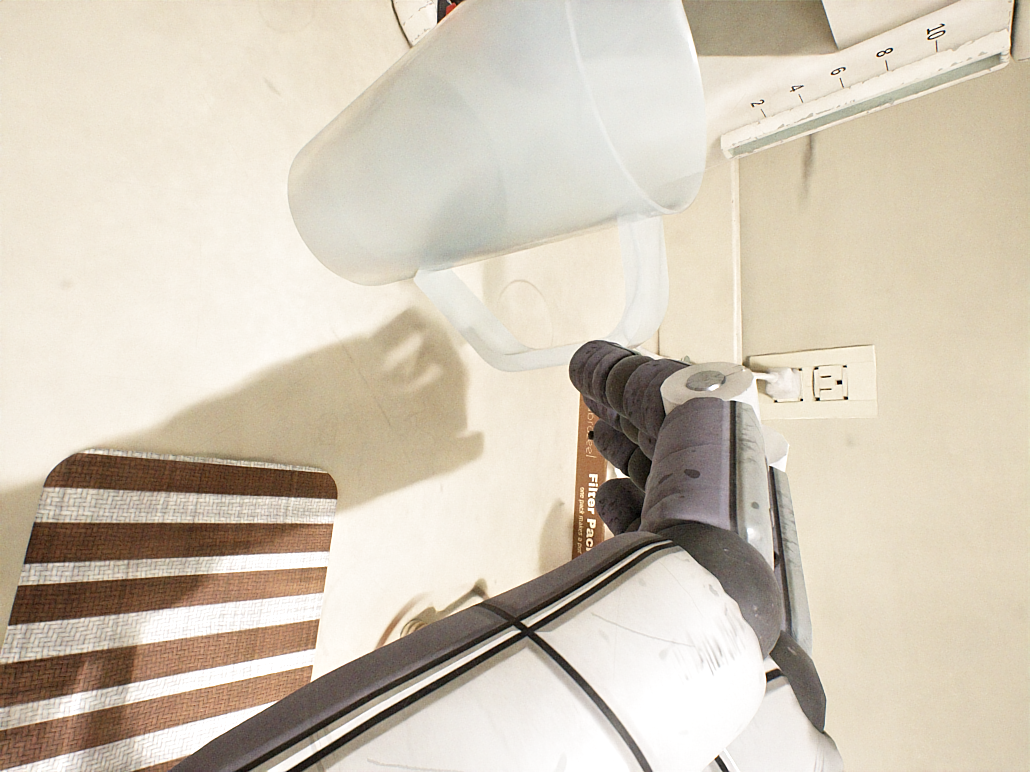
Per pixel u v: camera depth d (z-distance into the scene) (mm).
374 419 308
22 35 199
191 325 238
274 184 271
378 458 309
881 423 482
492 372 389
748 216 591
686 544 52
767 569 50
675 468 62
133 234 223
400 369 325
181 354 234
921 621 444
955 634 429
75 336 206
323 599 278
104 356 213
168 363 230
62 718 195
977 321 447
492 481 382
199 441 237
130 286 221
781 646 60
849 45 303
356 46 314
